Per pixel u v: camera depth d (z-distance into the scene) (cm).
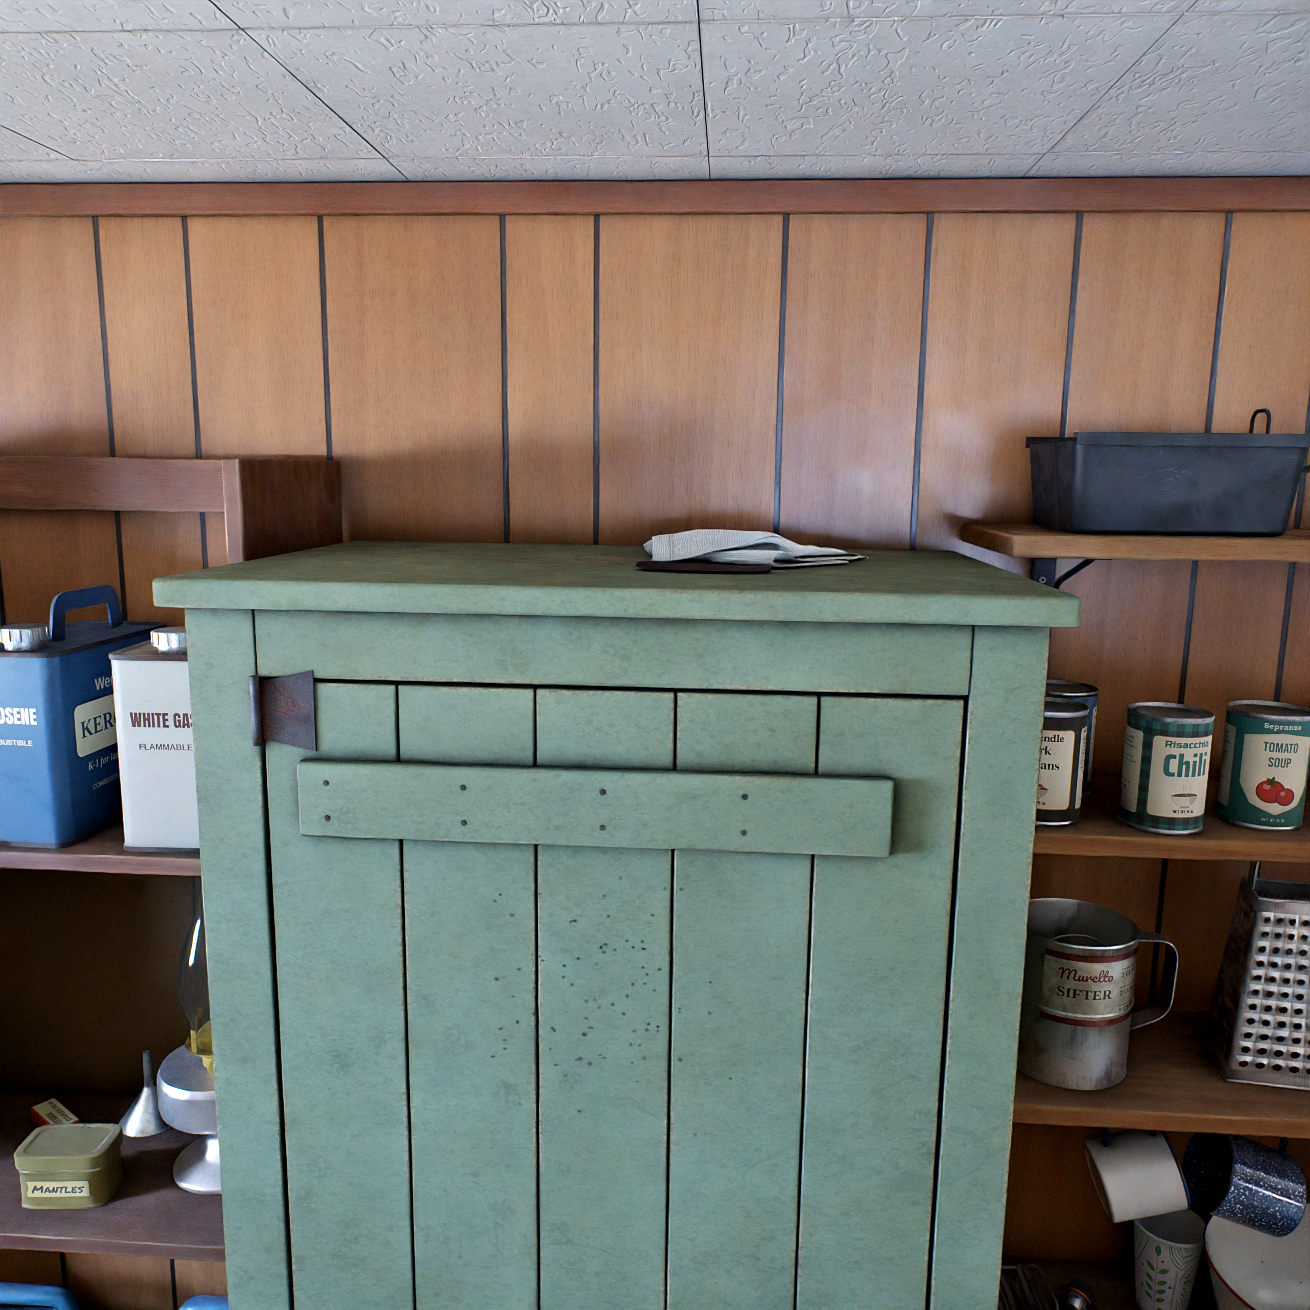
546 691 81.9
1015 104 90.3
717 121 95.6
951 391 117.1
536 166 110.6
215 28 76.5
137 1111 130.7
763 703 80.9
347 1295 92.4
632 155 106.4
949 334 116.1
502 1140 88.8
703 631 80.3
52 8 73.5
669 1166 88.2
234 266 120.2
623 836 82.2
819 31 75.8
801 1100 86.3
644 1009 85.9
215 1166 121.5
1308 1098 108.8
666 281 117.2
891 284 115.6
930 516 119.5
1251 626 119.1
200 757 84.9
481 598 79.2
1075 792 104.3
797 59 81.0
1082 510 99.8
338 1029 88.1
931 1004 84.1
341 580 80.8
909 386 117.3
